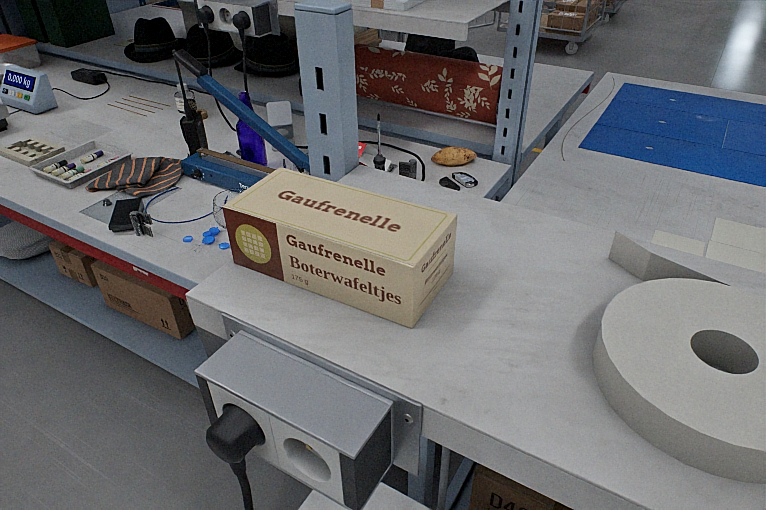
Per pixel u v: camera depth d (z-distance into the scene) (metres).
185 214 1.286
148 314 2.018
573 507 0.344
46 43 2.461
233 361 0.412
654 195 1.322
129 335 2.022
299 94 1.902
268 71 2.039
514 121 1.393
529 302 0.449
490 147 1.557
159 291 1.909
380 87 1.722
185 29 2.616
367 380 0.386
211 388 0.405
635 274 0.474
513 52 1.334
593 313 0.438
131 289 1.979
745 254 1.125
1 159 1.533
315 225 0.437
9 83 1.813
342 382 0.395
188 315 1.990
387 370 0.394
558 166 1.448
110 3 2.919
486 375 0.388
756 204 1.282
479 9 1.168
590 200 1.308
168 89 1.962
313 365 0.408
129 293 2.004
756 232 1.187
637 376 0.347
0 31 2.429
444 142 1.627
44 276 2.312
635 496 0.315
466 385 0.381
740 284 0.464
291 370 0.404
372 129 1.770
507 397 0.373
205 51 2.125
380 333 0.424
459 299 0.454
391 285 0.412
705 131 1.601
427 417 0.375
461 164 1.466
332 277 0.441
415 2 1.206
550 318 0.434
